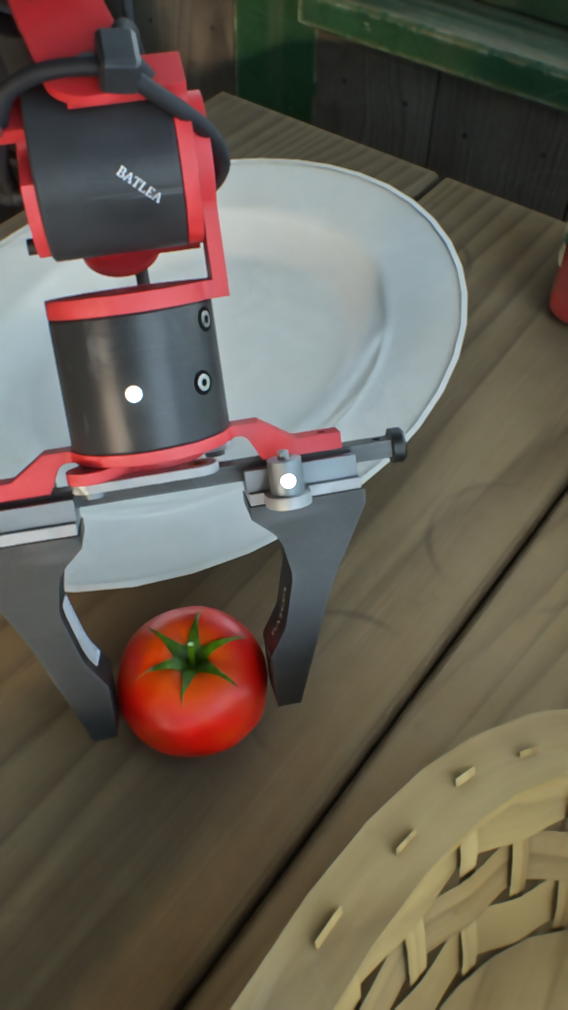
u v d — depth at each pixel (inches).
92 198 12.09
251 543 17.06
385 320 21.64
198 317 12.94
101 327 12.46
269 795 15.22
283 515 13.97
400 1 30.77
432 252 22.90
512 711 16.26
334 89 34.27
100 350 12.55
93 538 17.22
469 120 31.89
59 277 22.42
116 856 14.54
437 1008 13.27
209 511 17.72
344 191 24.57
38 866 14.42
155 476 13.11
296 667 14.57
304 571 14.22
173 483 13.96
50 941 13.74
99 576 16.55
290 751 15.71
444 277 22.26
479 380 21.61
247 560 18.21
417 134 33.36
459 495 19.38
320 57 33.82
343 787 15.61
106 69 11.26
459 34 29.32
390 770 15.52
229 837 14.77
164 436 12.86
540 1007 13.16
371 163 27.43
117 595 17.63
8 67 13.86
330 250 23.67
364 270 22.98
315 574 14.26
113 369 12.59
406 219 23.77
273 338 21.95
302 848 14.82
